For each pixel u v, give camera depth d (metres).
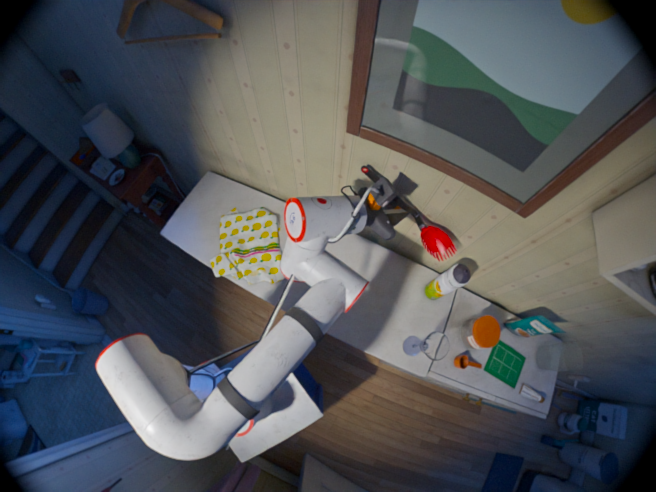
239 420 0.284
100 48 0.462
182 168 1.114
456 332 0.710
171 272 1.597
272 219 0.820
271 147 0.639
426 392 1.292
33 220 1.217
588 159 0.209
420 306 0.728
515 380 0.626
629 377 0.590
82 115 1.044
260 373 0.321
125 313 1.462
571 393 1.172
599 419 0.898
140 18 0.337
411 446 1.155
